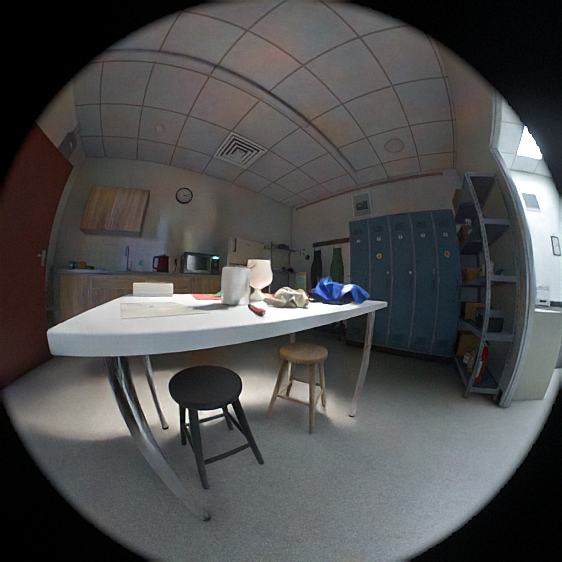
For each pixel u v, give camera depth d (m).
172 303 0.359
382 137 1.197
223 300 0.417
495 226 0.457
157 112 0.769
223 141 1.547
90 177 0.939
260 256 2.418
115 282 1.183
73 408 0.292
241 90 0.786
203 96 0.772
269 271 0.594
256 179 2.537
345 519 0.159
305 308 0.411
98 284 1.042
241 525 0.156
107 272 1.089
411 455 0.361
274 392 0.819
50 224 0.433
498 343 0.512
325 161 1.942
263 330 0.227
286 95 0.875
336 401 0.970
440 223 1.211
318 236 3.120
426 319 1.398
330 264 2.928
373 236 1.906
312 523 0.168
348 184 2.445
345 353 1.892
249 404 0.942
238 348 2.001
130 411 0.132
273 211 3.303
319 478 0.387
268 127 1.358
